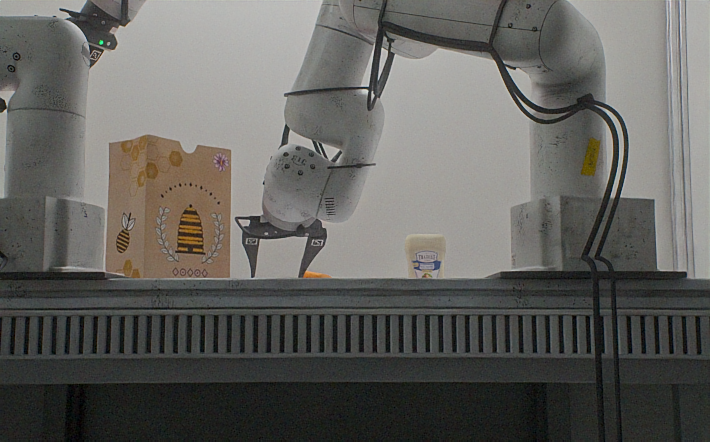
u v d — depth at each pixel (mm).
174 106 1878
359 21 1013
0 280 920
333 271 1841
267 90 1882
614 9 1898
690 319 873
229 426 1923
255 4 1901
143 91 1882
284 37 1893
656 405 1876
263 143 1870
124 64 1888
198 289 919
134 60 1889
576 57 945
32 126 972
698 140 1792
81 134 1004
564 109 946
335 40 1132
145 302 917
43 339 872
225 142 1870
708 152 1744
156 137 1305
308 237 1309
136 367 908
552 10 903
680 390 1769
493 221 1852
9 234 921
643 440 1869
